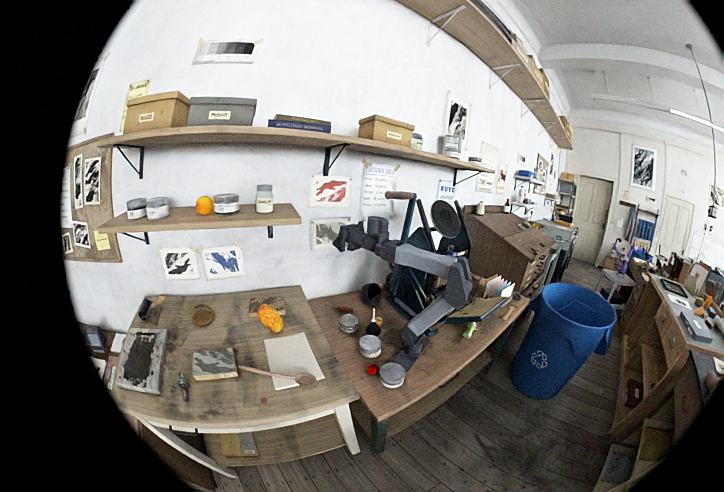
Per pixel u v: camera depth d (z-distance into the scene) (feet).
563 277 10.202
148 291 1.043
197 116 1.009
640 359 2.217
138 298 0.854
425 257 1.916
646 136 7.652
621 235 10.264
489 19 2.822
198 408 0.430
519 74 4.575
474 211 5.309
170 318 1.040
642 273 4.657
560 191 12.575
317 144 2.376
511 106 5.855
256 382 1.040
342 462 1.564
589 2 2.477
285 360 1.422
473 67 4.266
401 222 3.937
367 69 2.728
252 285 2.342
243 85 1.680
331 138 1.947
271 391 1.025
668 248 6.621
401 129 2.583
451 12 2.694
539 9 4.321
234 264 2.119
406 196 2.324
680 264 2.870
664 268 4.220
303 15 1.758
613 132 10.049
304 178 2.612
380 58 2.795
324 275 3.127
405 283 3.033
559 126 7.607
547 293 4.207
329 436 1.750
